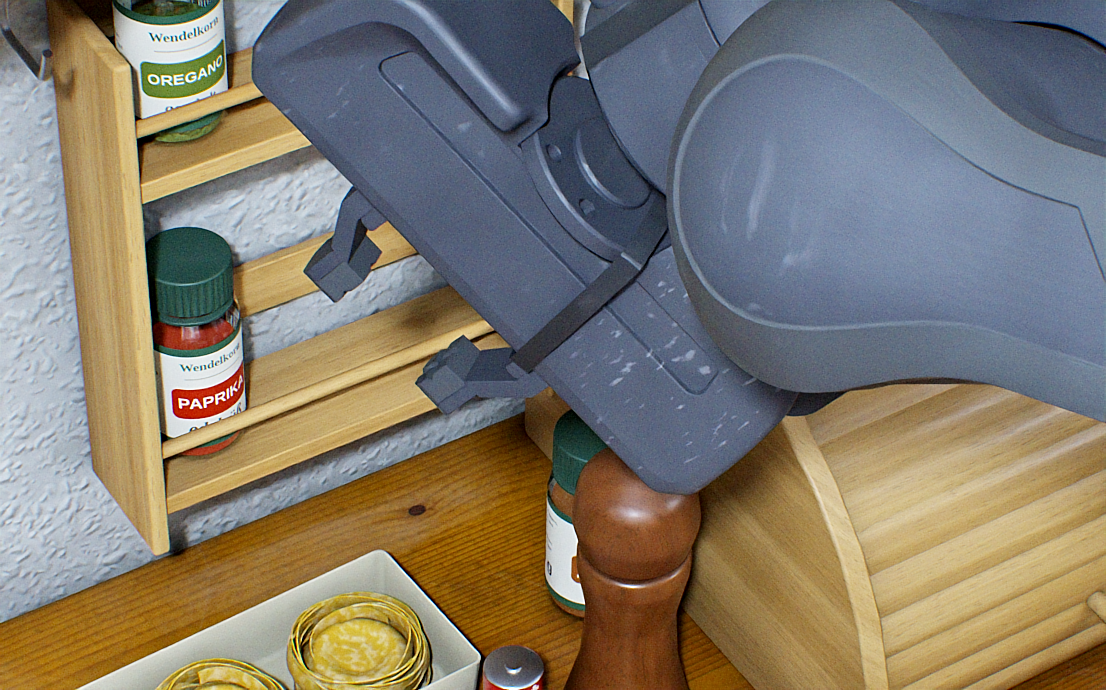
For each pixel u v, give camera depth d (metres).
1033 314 0.736
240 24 1.322
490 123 0.950
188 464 1.382
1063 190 0.731
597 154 0.961
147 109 1.259
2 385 1.365
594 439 1.394
